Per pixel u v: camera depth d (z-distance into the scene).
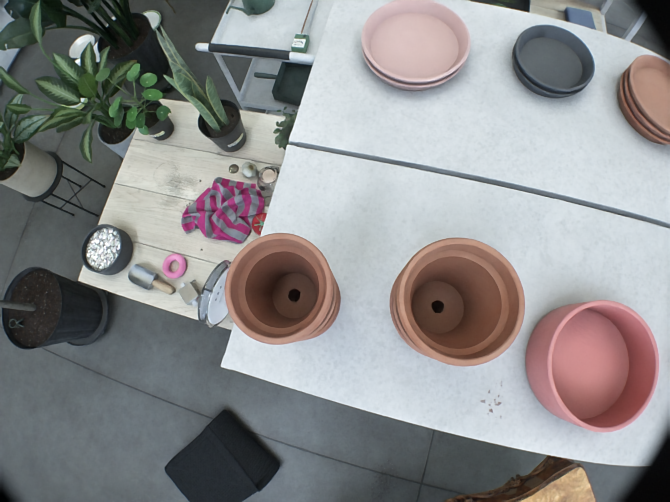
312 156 0.527
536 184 0.477
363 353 0.451
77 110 1.438
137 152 1.151
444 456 1.571
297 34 1.199
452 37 0.529
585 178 0.470
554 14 1.831
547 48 0.508
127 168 1.141
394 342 0.450
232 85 1.457
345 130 0.531
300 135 0.538
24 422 1.838
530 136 0.495
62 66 1.409
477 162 0.495
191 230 1.054
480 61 0.534
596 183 0.467
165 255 1.048
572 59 0.499
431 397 0.429
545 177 0.478
